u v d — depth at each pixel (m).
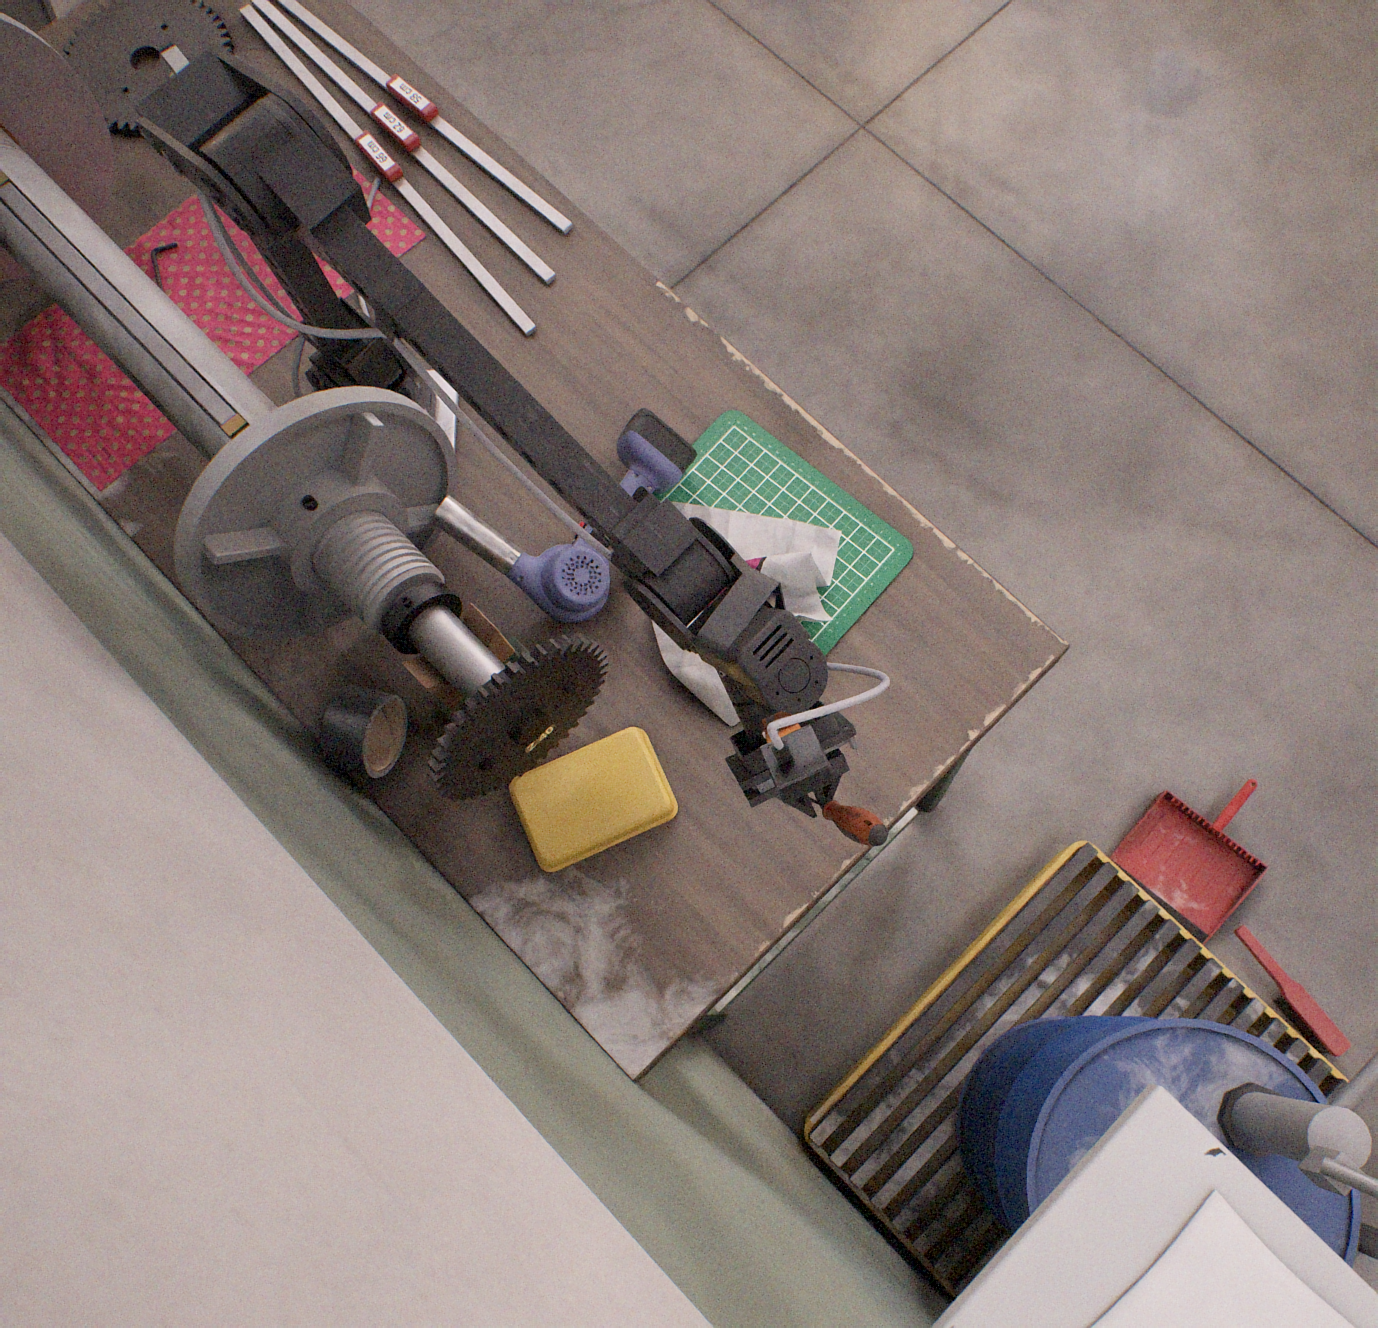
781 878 1.122
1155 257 2.334
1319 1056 1.813
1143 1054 1.220
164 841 0.556
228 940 0.521
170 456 1.238
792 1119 1.926
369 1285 0.377
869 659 1.177
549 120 2.425
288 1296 0.334
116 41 1.360
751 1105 1.746
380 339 1.034
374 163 1.309
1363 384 2.260
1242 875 2.017
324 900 0.706
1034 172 2.386
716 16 2.490
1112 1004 1.958
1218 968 1.826
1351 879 2.020
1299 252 2.335
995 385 2.265
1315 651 2.125
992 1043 1.788
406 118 1.345
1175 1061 1.218
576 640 0.941
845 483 1.226
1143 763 2.074
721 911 1.114
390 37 2.481
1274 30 2.472
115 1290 0.276
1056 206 2.366
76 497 1.146
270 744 0.954
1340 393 2.256
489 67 2.460
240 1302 0.313
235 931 0.537
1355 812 2.050
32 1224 0.271
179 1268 0.303
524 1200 0.567
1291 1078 1.213
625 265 1.294
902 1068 1.934
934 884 2.022
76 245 1.050
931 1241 1.729
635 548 0.743
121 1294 0.277
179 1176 0.337
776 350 2.287
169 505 1.224
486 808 1.141
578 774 1.123
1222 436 2.234
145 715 0.710
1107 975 1.970
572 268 1.294
